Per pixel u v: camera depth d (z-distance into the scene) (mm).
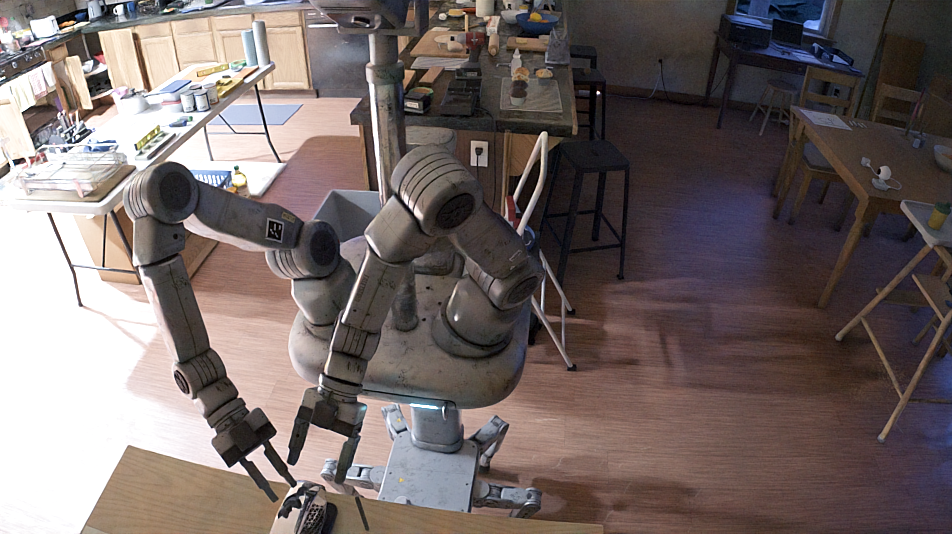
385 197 891
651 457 1966
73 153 2166
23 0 4130
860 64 4269
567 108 2237
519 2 3554
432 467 1650
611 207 3340
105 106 4980
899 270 2888
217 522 848
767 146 4183
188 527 834
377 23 669
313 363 1031
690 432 2049
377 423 2090
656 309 2616
